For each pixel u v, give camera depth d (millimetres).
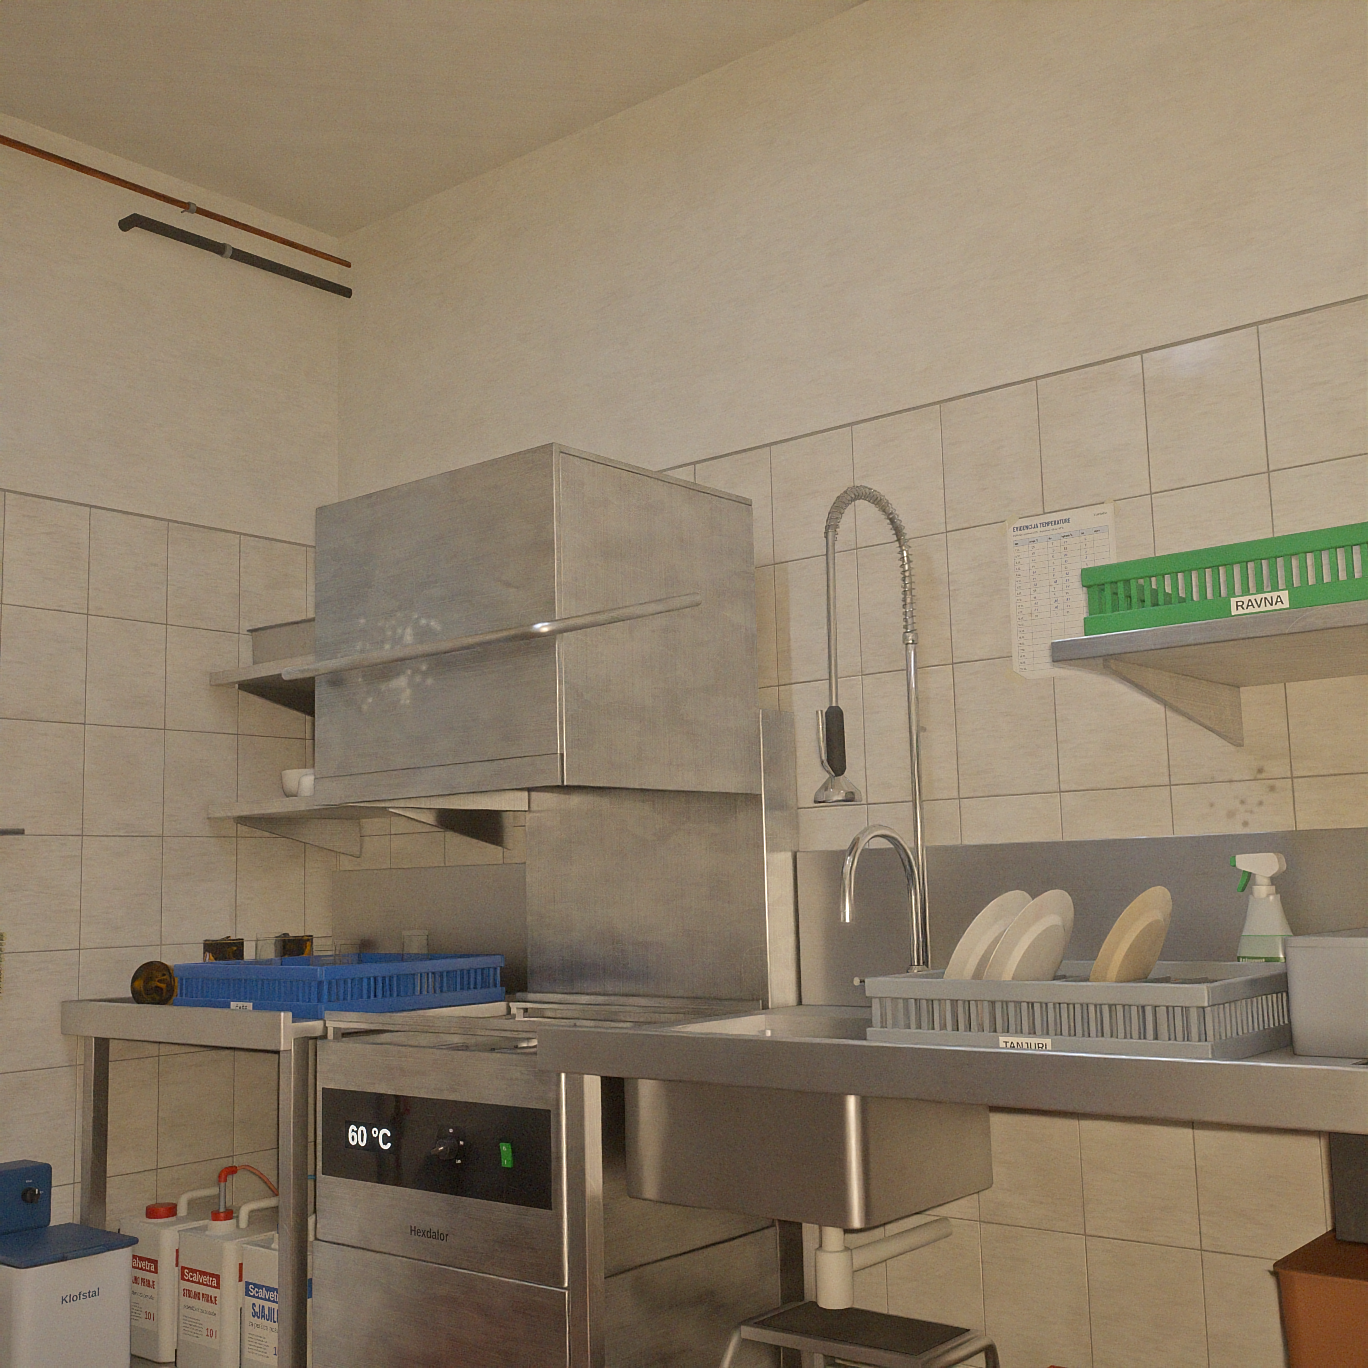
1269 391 2582
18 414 3490
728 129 3389
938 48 3057
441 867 3745
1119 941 2274
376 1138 2810
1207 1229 2532
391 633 2904
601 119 3637
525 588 2684
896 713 2992
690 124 3462
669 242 3472
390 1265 2760
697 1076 2273
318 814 3688
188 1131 3633
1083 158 2836
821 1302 2530
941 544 2960
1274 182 2606
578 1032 2429
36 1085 3365
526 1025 2633
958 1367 2794
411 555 2886
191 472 3823
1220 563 2075
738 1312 2812
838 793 2664
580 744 2645
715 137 3411
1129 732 2688
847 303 3146
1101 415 2771
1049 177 2877
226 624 3856
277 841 3906
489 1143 2626
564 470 2684
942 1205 2842
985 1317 2769
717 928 3075
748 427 3284
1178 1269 2557
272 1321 3006
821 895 3038
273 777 3916
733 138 3377
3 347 3479
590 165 3654
